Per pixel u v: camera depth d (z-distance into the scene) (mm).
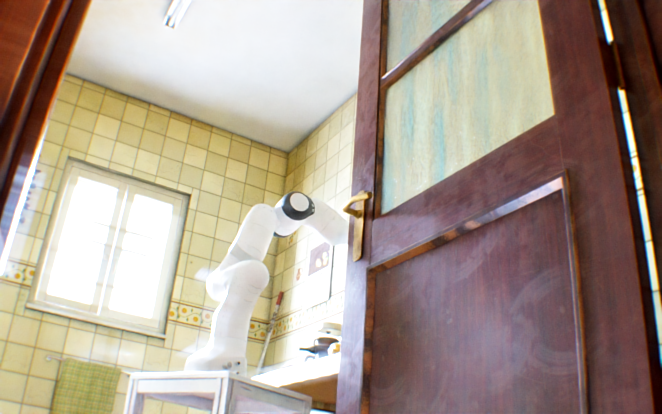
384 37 1789
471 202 1201
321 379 2142
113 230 3505
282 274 3812
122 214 3568
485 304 1097
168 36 3279
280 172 4242
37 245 3204
